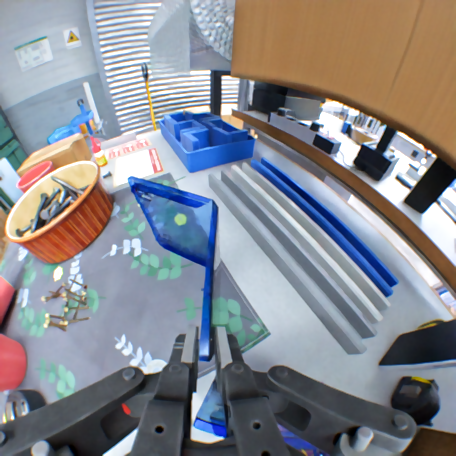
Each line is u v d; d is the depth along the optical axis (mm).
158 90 1812
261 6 80
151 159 443
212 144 457
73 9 564
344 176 410
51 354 125
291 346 179
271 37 95
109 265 230
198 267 245
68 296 175
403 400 96
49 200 246
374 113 71
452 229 281
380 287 203
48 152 307
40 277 191
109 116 1745
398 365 118
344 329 162
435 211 324
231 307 210
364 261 225
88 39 913
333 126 696
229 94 2386
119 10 817
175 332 183
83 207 213
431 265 278
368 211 1674
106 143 496
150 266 238
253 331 191
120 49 1170
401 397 102
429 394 75
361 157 381
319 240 265
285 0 65
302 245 263
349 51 61
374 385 134
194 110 1863
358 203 1750
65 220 187
